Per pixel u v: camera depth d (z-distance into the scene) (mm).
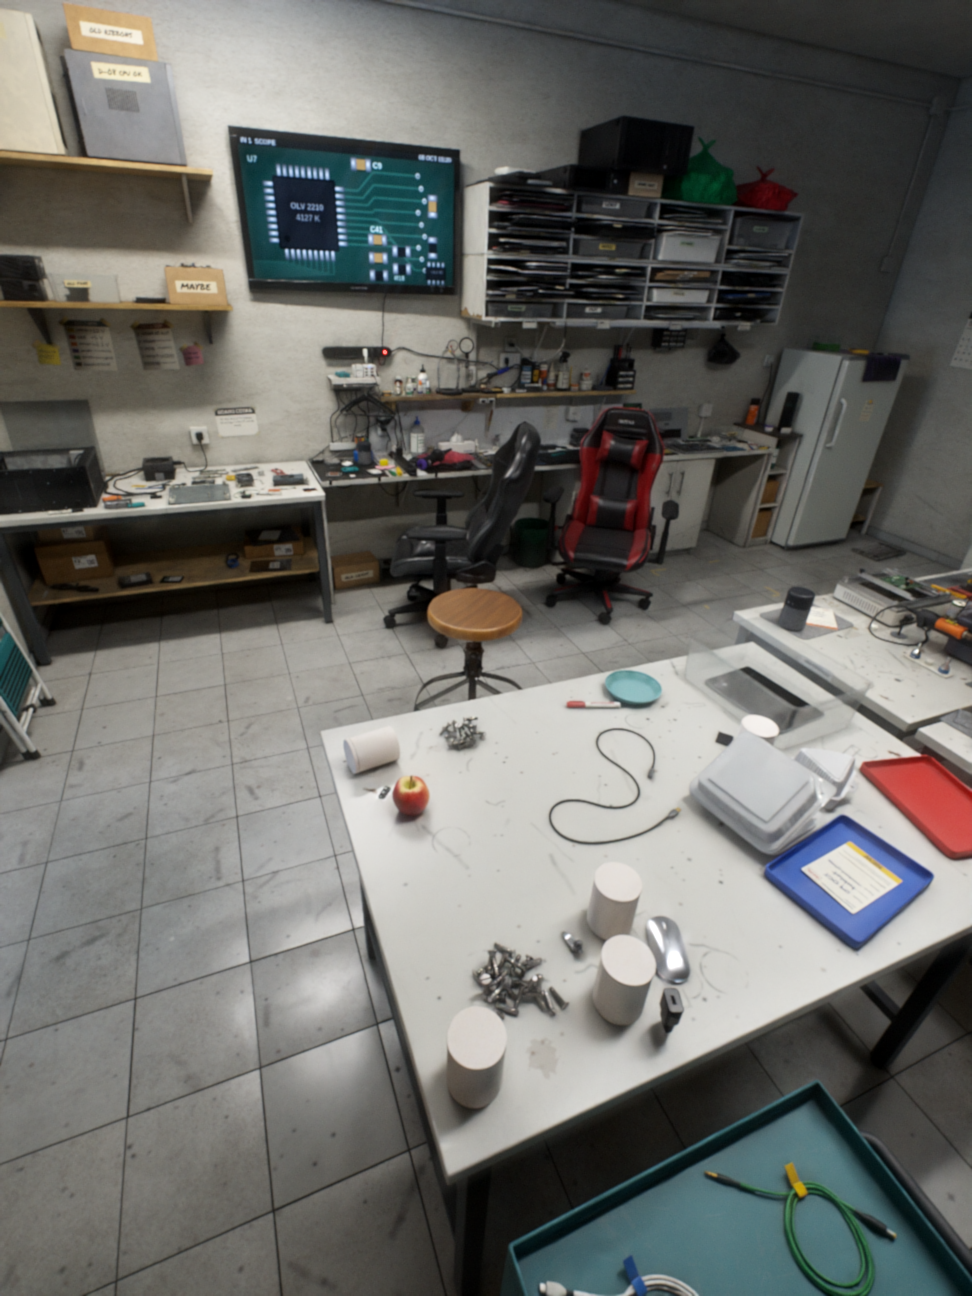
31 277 2674
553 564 3679
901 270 4570
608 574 3937
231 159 2885
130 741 2601
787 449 4532
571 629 3570
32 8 2440
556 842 1191
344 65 2871
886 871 1152
